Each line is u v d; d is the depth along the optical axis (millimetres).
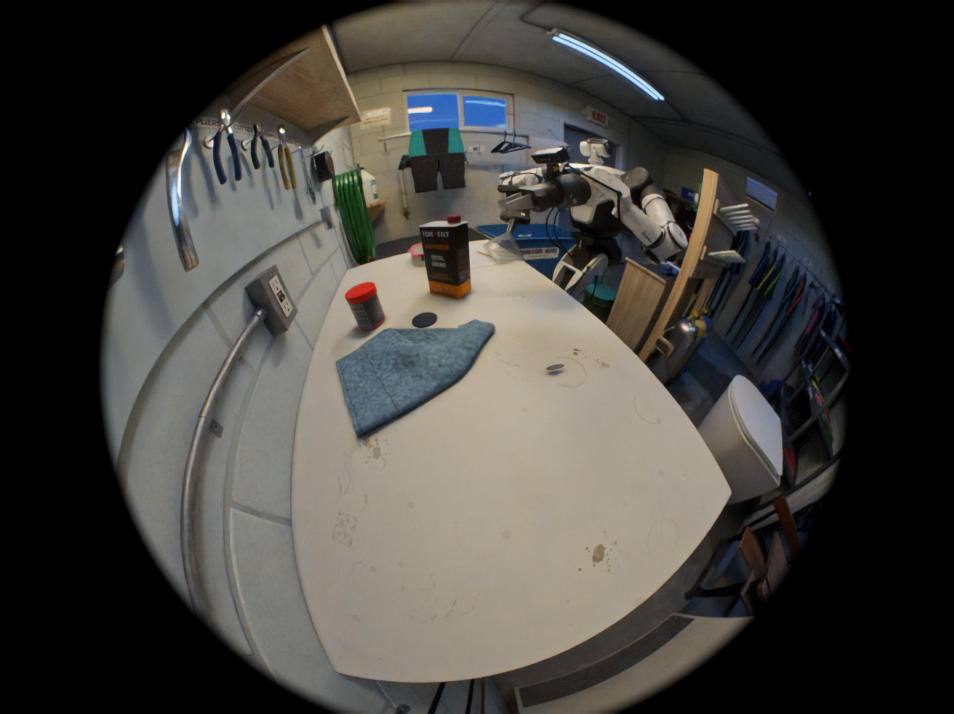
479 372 372
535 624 113
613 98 646
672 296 927
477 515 219
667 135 855
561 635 94
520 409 319
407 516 217
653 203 373
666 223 348
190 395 89
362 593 136
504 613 129
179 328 71
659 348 1138
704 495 170
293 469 244
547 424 299
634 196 443
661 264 1178
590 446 269
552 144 1083
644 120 808
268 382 255
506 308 505
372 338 425
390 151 1073
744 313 1282
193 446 72
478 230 1755
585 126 1103
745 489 391
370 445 283
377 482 246
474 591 152
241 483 132
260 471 176
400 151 1107
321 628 75
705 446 225
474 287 586
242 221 154
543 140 1049
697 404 1195
